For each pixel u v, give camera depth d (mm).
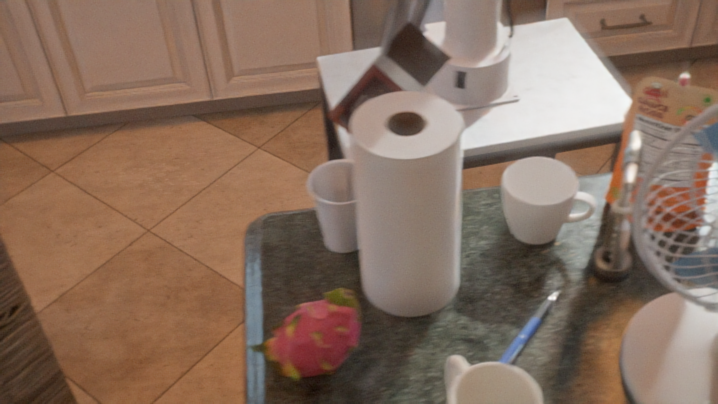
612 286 965
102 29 2487
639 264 988
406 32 941
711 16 2695
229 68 2628
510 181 1023
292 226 1068
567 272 985
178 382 2010
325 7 2533
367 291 967
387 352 913
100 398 1988
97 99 2642
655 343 873
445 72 1267
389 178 815
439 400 864
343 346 846
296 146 2658
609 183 1095
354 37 2600
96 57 2546
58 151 2708
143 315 2172
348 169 1016
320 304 854
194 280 2254
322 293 982
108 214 2469
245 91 2689
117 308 2195
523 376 763
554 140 1243
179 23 2501
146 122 2798
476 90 1269
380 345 921
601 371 880
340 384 886
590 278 976
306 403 871
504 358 886
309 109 2803
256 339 950
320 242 1044
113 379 2027
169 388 2001
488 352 906
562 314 939
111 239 2390
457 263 949
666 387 835
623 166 868
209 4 2472
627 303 945
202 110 2806
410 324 940
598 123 1246
